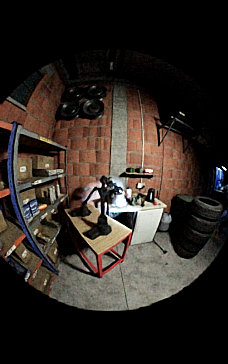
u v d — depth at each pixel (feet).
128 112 4.692
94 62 2.428
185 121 3.142
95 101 3.940
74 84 3.584
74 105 3.969
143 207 3.841
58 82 2.580
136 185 5.592
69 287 1.296
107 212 5.780
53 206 3.064
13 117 1.191
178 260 2.288
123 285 1.722
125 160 5.194
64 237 3.930
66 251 3.435
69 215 3.423
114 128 4.803
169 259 2.627
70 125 4.618
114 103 4.445
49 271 1.611
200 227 2.042
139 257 3.325
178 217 4.670
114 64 2.807
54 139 4.694
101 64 2.787
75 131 4.731
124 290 1.437
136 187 5.616
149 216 3.921
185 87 2.672
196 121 2.866
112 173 5.281
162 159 5.399
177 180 5.778
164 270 2.039
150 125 4.925
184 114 2.810
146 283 1.608
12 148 1.032
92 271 2.479
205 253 1.516
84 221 3.148
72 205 5.550
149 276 1.970
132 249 3.994
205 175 6.070
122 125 4.791
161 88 4.402
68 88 3.856
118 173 5.304
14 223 1.355
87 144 4.946
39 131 3.180
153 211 3.886
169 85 3.823
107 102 4.463
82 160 5.095
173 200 6.074
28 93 1.304
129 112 4.694
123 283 1.827
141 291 1.222
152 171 5.496
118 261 2.884
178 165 5.568
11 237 0.812
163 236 4.676
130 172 5.016
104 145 5.027
